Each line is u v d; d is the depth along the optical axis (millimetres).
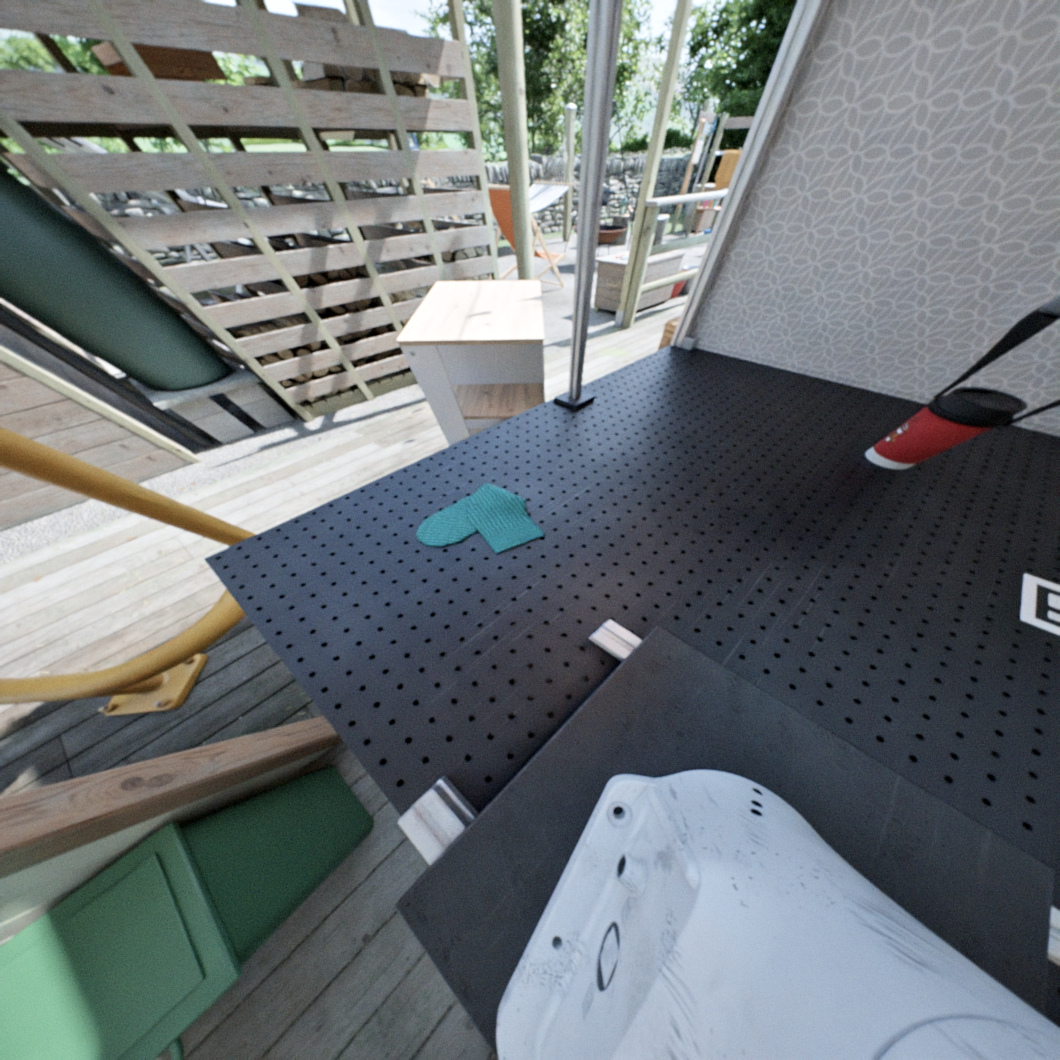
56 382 1252
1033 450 479
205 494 1598
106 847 468
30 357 1290
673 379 629
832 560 353
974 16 317
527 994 149
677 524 387
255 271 1405
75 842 401
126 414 1542
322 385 1914
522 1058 138
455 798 217
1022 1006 83
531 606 319
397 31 1210
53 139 2425
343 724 254
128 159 1043
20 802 367
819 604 319
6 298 1166
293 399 1864
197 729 950
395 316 1911
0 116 882
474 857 183
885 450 441
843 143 415
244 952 455
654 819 176
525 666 282
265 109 1143
